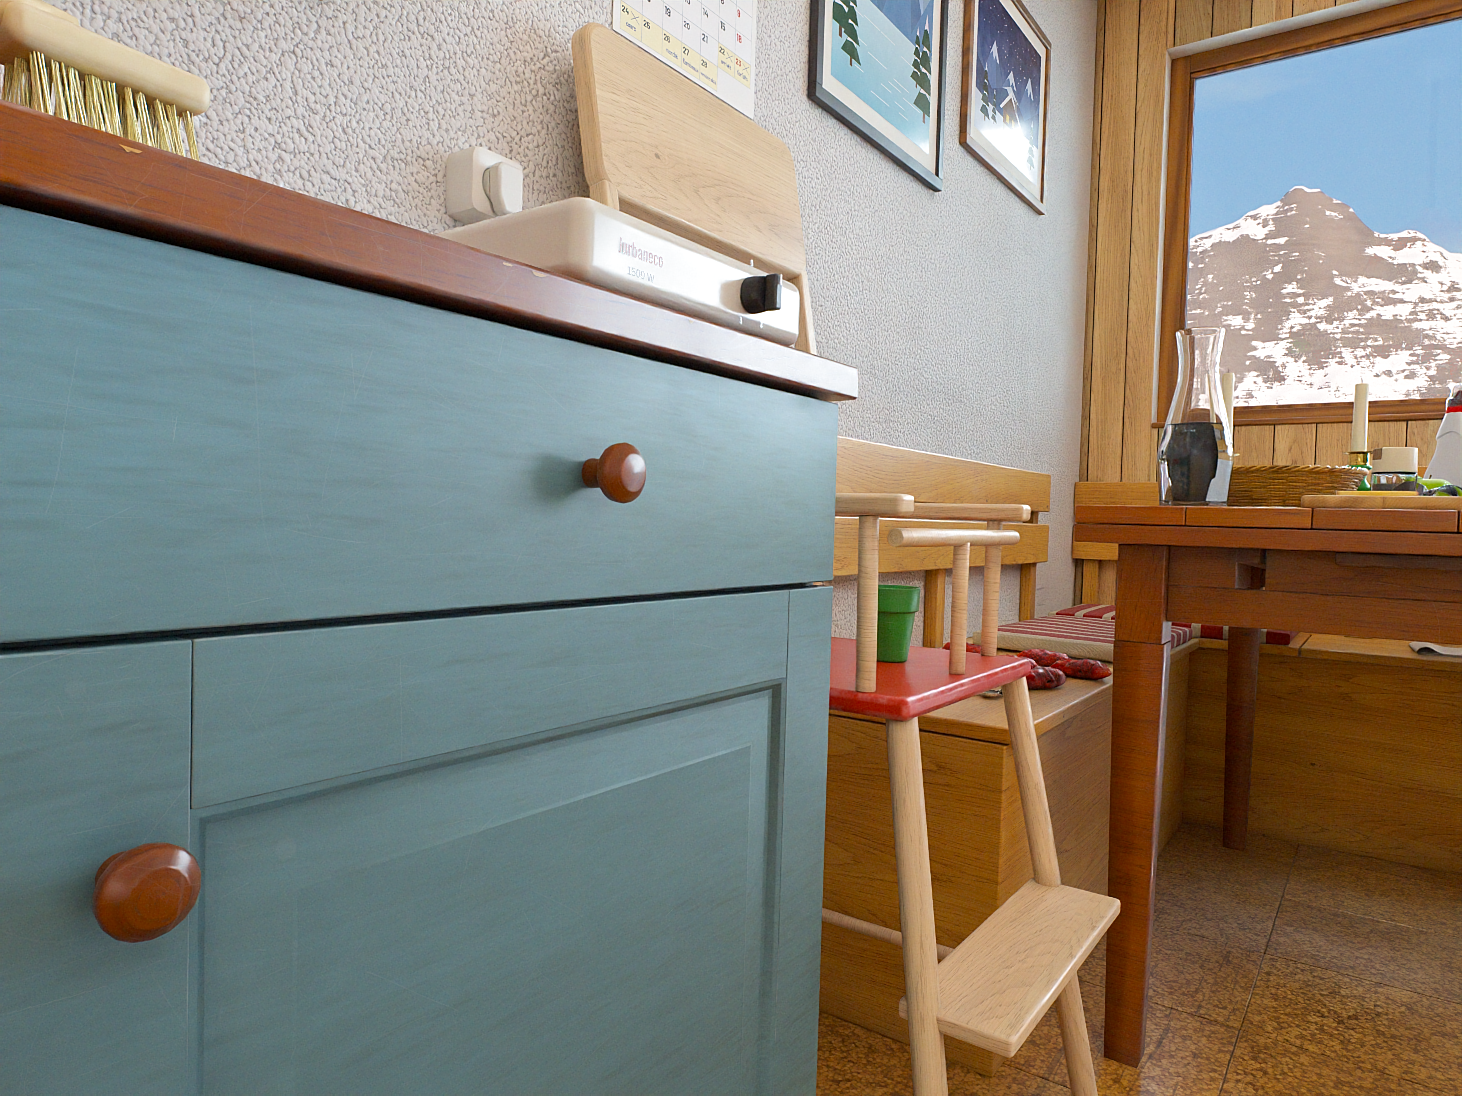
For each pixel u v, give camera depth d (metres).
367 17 0.854
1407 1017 1.367
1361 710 2.056
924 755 1.242
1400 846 2.015
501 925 0.504
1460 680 1.952
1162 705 1.215
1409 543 1.000
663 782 0.612
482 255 0.459
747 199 1.221
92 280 0.333
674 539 0.609
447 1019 0.477
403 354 0.439
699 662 0.637
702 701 0.645
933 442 1.924
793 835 0.747
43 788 0.328
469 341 0.469
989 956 0.904
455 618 0.470
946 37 1.853
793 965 0.756
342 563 0.418
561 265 0.567
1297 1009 1.383
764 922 0.732
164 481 0.356
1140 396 2.699
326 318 0.407
